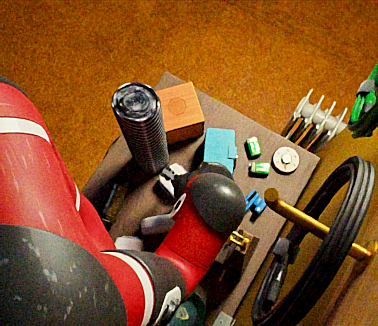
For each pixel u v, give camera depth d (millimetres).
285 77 2018
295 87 2004
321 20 2104
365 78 2022
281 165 1034
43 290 230
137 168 1039
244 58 2042
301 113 1360
